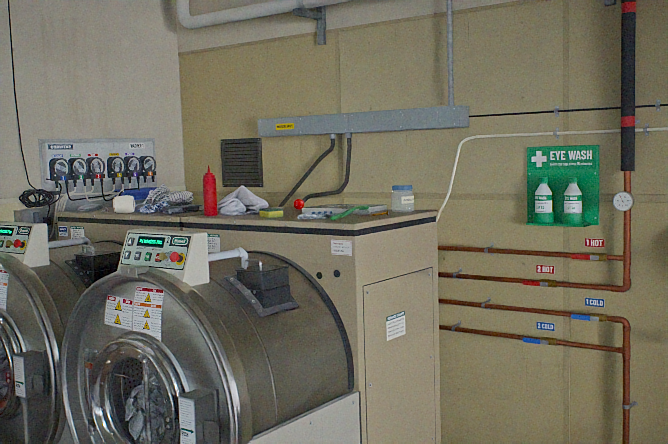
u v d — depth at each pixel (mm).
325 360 2572
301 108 4174
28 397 2777
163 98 4648
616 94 3163
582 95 3247
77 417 2714
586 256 3211
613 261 3235
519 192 3460
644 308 3176
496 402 3629
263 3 4019
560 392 3431
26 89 3928
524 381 3532
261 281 2460
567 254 3286
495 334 3526
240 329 2345
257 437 2272
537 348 3478
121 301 2515
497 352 3601
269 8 3986
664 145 3069
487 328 3621
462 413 3746
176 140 4741
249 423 2243
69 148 4076
